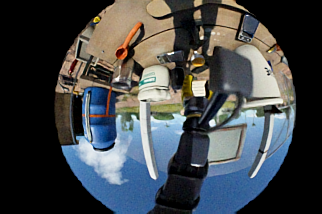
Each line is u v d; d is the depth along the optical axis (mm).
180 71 340
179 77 335
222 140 663
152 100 465
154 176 756
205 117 63
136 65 302
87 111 285
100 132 382
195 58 232
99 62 575
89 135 266
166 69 337
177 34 149
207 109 55
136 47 182
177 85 335
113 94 603
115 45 126
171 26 114
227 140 645
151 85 317
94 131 325
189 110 108
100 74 755
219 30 97
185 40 176
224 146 648
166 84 343
